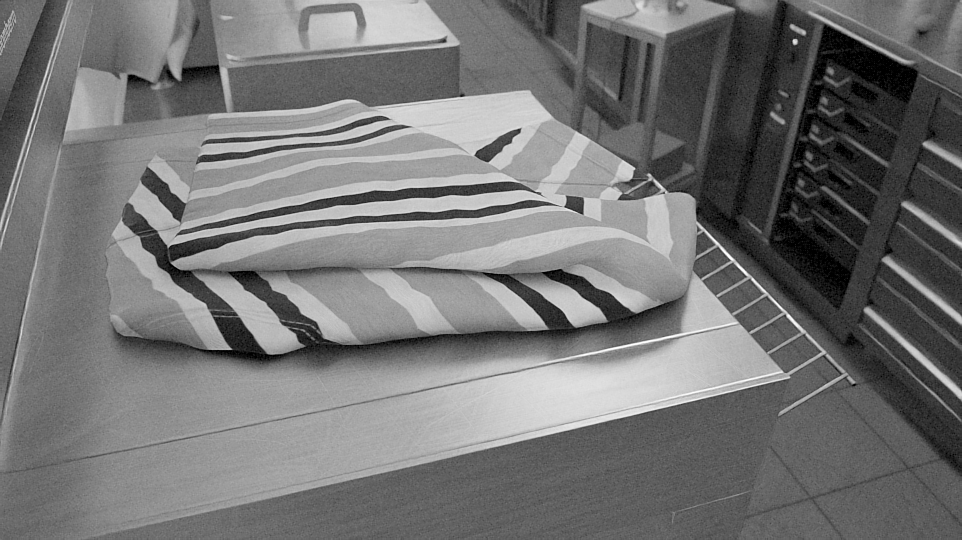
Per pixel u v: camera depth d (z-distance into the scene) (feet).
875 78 7.733
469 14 15.872
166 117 4.988
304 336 1.324
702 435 1.340
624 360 1.353
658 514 1.432
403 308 1.353
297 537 1.168
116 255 1.541
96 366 1.308
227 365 1.319
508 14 15.930
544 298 1.395
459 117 2.106
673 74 9.746
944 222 6.342
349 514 1.175
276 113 2.074
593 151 1.943
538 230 1.420
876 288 7.092
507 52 14.229
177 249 1.481
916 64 6.241
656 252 1.411
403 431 1.212
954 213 6.153
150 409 1.233
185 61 5.469
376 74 3.888
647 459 1.328
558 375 1.320
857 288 7.301
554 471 1.268
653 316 1.451
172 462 1.150
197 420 1.218
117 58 4.411
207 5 5.314
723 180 9.102
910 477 6.600
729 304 8.462
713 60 8.898
